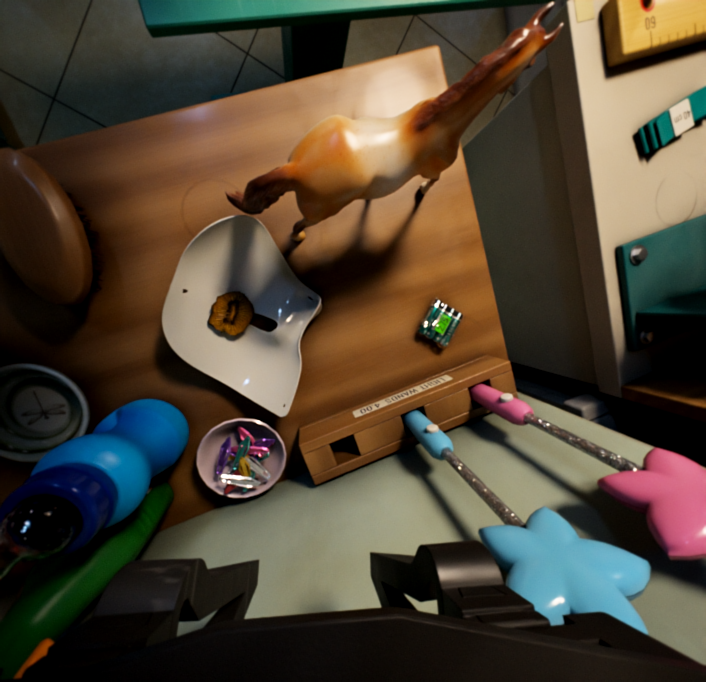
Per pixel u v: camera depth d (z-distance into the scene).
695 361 0.326
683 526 0.131
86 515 0.177
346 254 0.310
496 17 1.086
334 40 0.490
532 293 0.419
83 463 0.194
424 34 1.052
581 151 0.282
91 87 0.908
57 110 0.902
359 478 0.295
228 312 0.282
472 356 0.357
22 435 0.274
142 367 0.293
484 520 0.205
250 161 0.280
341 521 0.248
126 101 0.929
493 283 0.494
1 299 0.263
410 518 0.227
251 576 0.126
